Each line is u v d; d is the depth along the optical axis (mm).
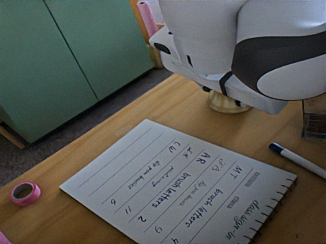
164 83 708
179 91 671
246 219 391
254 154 487
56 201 491
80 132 1882
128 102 2036
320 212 383
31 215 477
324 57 283
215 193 435
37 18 1640
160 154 522
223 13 376
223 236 379
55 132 1925
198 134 552
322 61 285
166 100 655
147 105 654
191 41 416
